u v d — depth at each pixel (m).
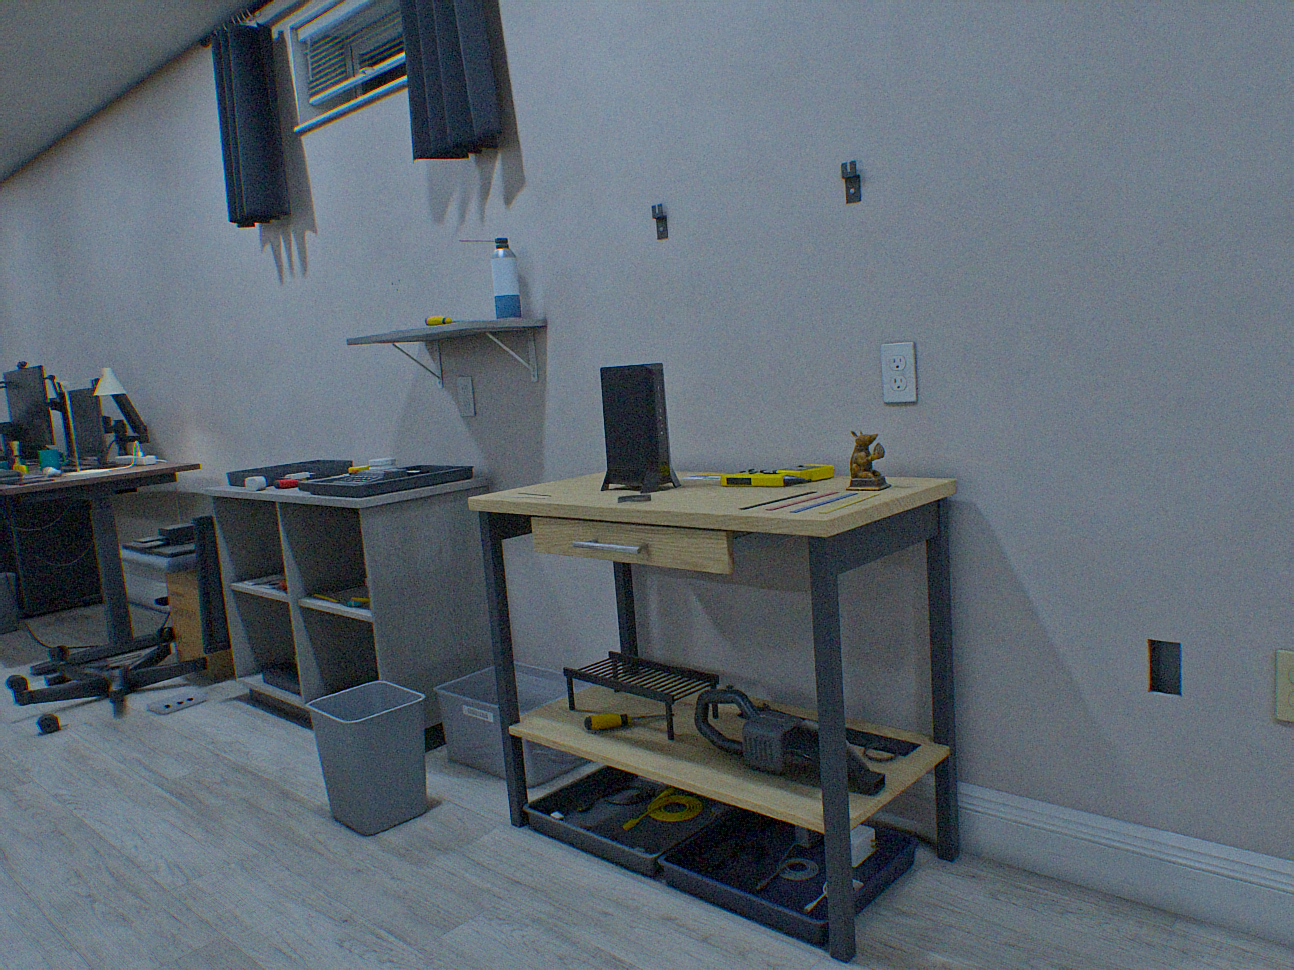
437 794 2.362
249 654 3.182
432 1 2.404
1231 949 1.530
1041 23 1.590
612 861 1.977
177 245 3.981
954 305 1.767
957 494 1.819
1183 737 1.606
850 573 2.005
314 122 3.098
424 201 2.796
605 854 1.984
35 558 4.729
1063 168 1.602
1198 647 1.570
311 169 3.188
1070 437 1.661
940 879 1.812
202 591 3.115
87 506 5.145
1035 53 1.604
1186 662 1.586
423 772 2.251
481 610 2.748
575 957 1.660
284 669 3.091
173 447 4.318
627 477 1.972
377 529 2.493
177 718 3.066
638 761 1.880
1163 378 1.547
